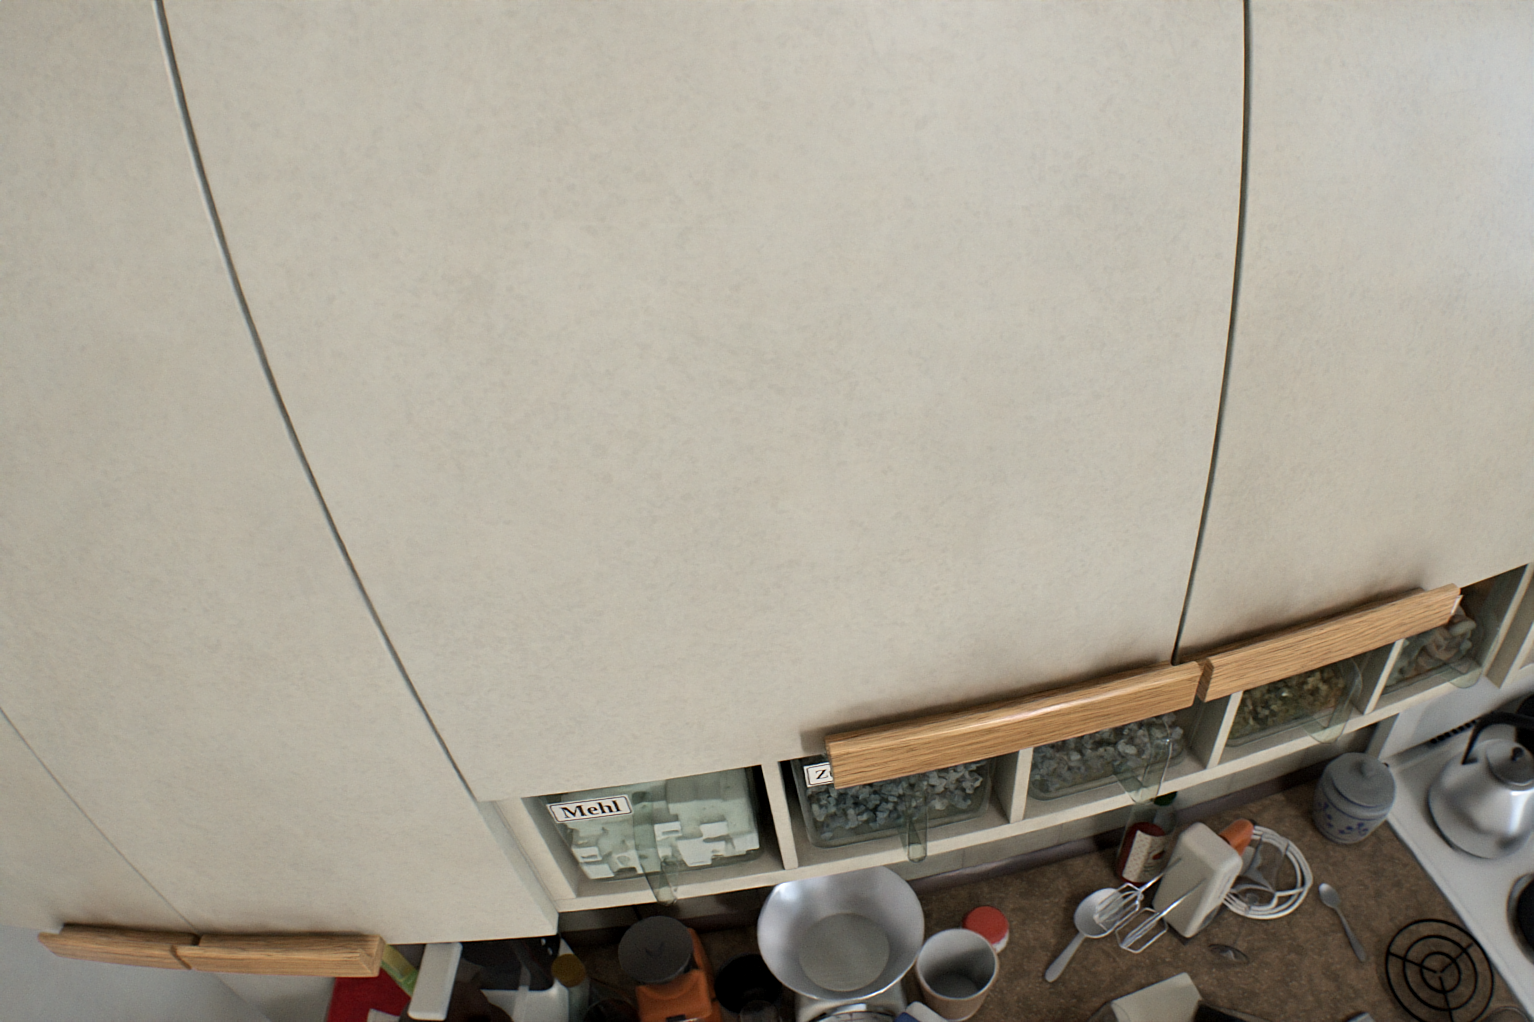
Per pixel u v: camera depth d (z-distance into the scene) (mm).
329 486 288
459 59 217
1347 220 276
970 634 365
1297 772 1057
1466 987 688
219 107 209
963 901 1015
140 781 362
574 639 340
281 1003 1120
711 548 323
